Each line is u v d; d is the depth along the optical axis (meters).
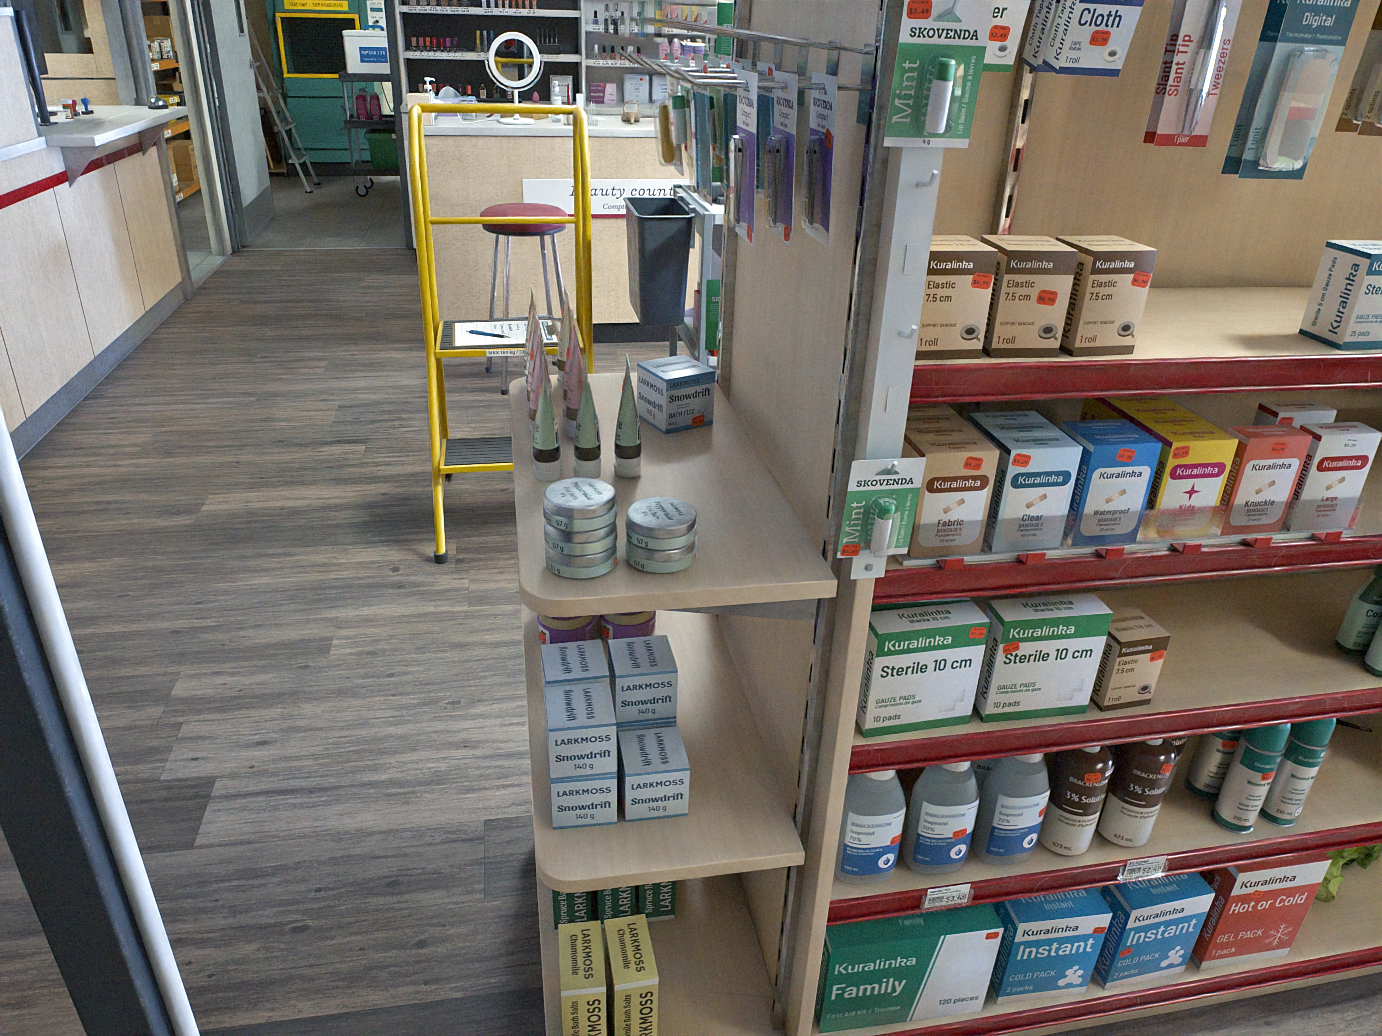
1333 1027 1.458
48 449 3.187
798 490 1.111
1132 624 1.102
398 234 6.369
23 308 3.172
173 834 1.731
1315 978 1.516
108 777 0.643
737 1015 1.325
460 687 2.141
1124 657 1.083
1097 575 1.003
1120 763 1.212
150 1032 0.729
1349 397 1.310
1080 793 1.181
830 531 0.957
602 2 5.547
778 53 1.085
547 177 4.010
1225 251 1.174
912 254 0.793
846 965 1.244
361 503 2.914
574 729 1.053
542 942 1.421
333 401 3.653
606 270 4.230
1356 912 1.505
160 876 1.645
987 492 0.941
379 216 6.899
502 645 2.289
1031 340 0.881
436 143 3.872
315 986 1.471
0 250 3.038
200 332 4.365
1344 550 1.054
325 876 1.661
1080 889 1.226
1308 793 1.347
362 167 7.646
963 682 1.058
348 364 4.034
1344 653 1.236
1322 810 1.317
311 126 8.234
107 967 0.691
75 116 3.936
